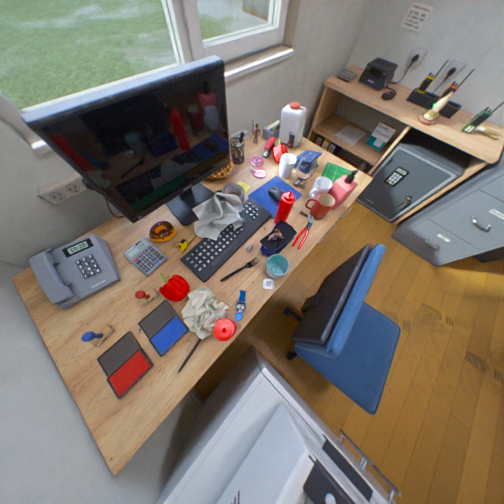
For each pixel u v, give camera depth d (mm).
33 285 579
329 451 418
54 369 499
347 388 740
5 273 605
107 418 448
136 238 679
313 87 1364
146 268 615
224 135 648
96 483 390
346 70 1379
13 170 513
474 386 1165
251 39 817
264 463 369
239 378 709
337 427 1028
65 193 610
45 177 573
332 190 747
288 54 944
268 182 853
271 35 877
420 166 1295
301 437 344
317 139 1782
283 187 845
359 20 1247
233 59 836
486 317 1378
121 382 471
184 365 502
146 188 553
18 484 307
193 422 818
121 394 461
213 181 838
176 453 616
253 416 483
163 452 579
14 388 398
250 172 882
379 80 1250
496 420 1091
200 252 647
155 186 572
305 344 624
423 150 1268
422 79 1284
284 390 515
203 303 564
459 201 1153
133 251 634
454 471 977
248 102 989
